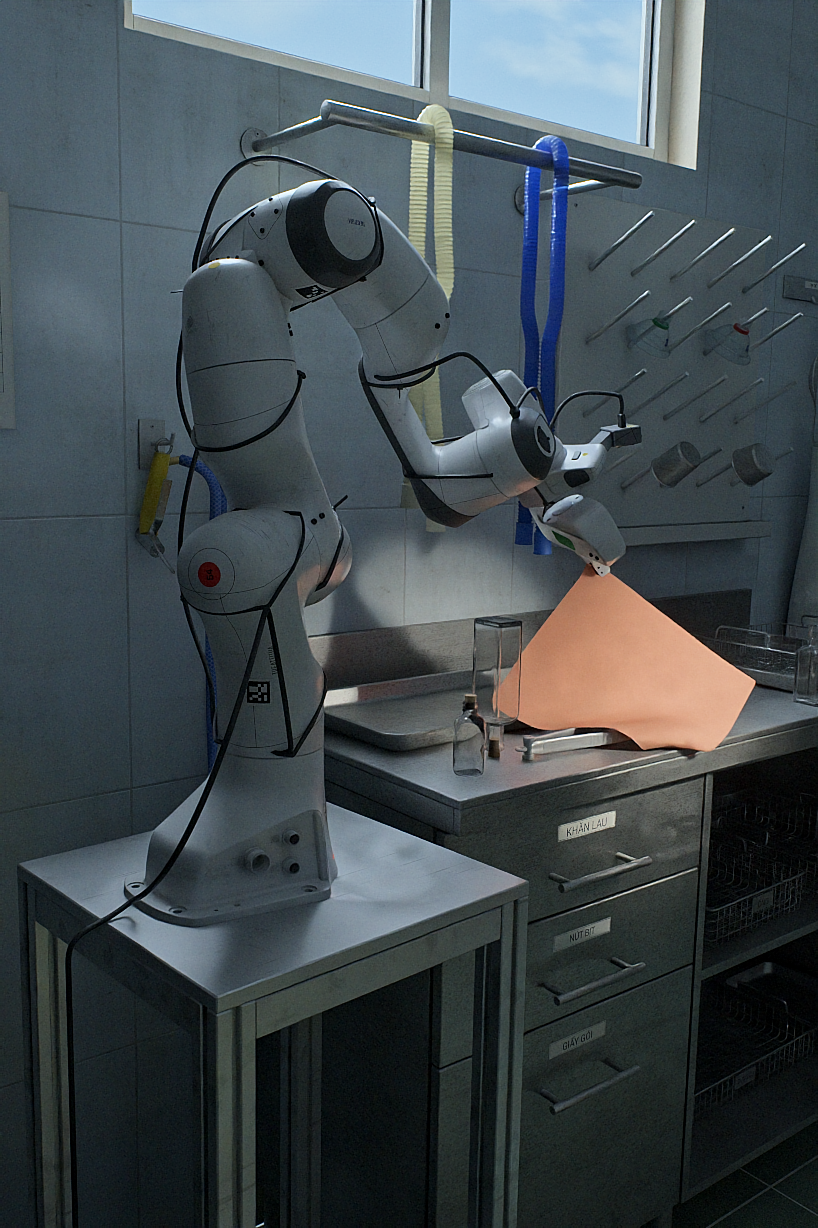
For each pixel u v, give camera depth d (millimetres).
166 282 1604
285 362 1121
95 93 1508
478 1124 1238
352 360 1813
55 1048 1249
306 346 1758
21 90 1450
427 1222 1455
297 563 1097
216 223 1639
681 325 2270
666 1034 1686
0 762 1546
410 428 1389
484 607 2057
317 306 1761
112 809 1657
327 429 1801
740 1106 2003
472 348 1962
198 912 1089
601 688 1641
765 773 2510
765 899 1891
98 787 1639
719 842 2107
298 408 1136
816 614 2521
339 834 1334
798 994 2407
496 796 1362
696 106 2242
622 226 2132
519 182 1979
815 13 2425
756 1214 1972
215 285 1095
